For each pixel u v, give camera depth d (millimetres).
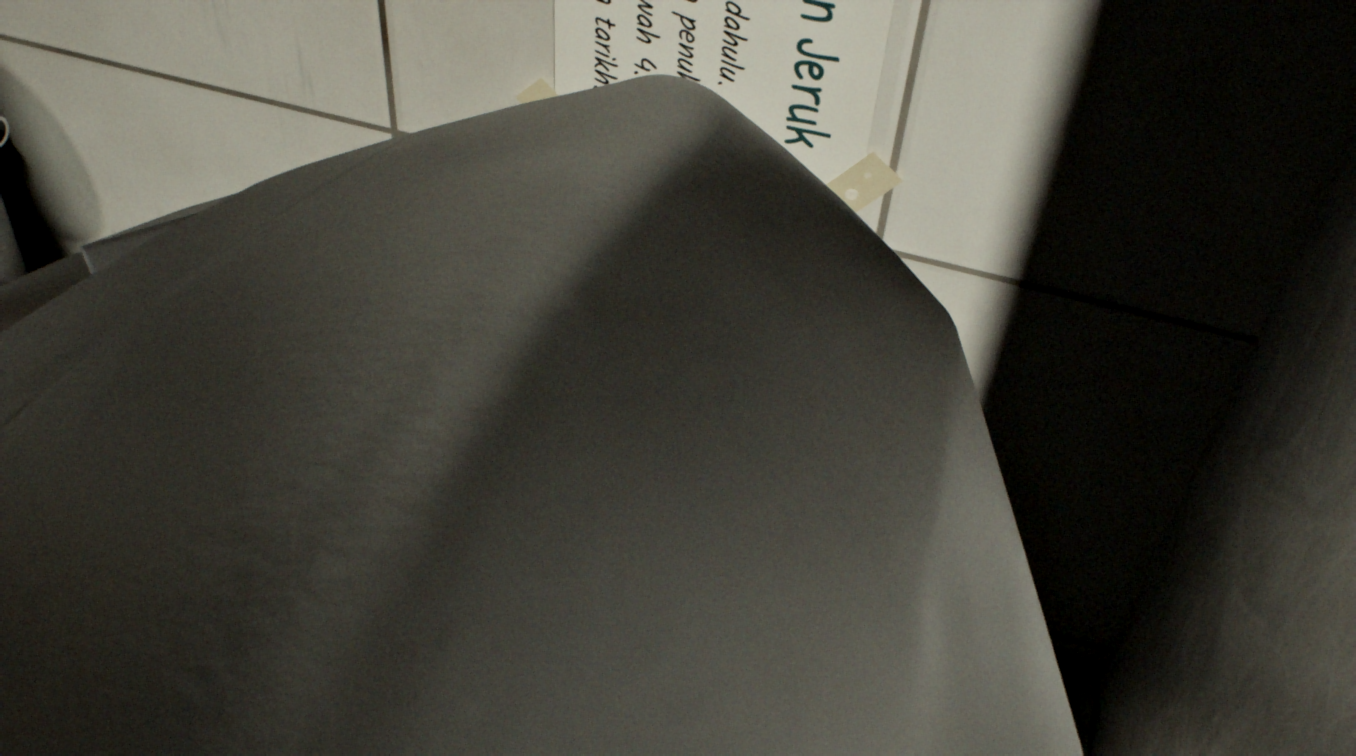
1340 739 323
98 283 54
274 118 606
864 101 510
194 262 50
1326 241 458
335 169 61
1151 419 571
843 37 496
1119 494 603
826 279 53
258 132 614
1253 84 464
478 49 549
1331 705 335
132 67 611
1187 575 537
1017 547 65
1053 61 480
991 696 51
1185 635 514
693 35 514
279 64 585
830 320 51
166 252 55
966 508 55
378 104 583
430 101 574
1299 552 396
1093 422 581
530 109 60
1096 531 622
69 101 637
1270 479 450
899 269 63
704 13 506
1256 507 458
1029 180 514
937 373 59
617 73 535
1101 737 630
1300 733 353
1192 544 543
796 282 51
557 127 54
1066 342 558
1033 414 588
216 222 58
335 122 597
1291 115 467
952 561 51
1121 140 492
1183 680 498
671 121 53
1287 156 478
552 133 53
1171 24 459
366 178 55
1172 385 556
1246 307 522
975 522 56
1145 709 550
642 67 530
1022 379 577
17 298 122
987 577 56
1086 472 601
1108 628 662
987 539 58
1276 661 390
